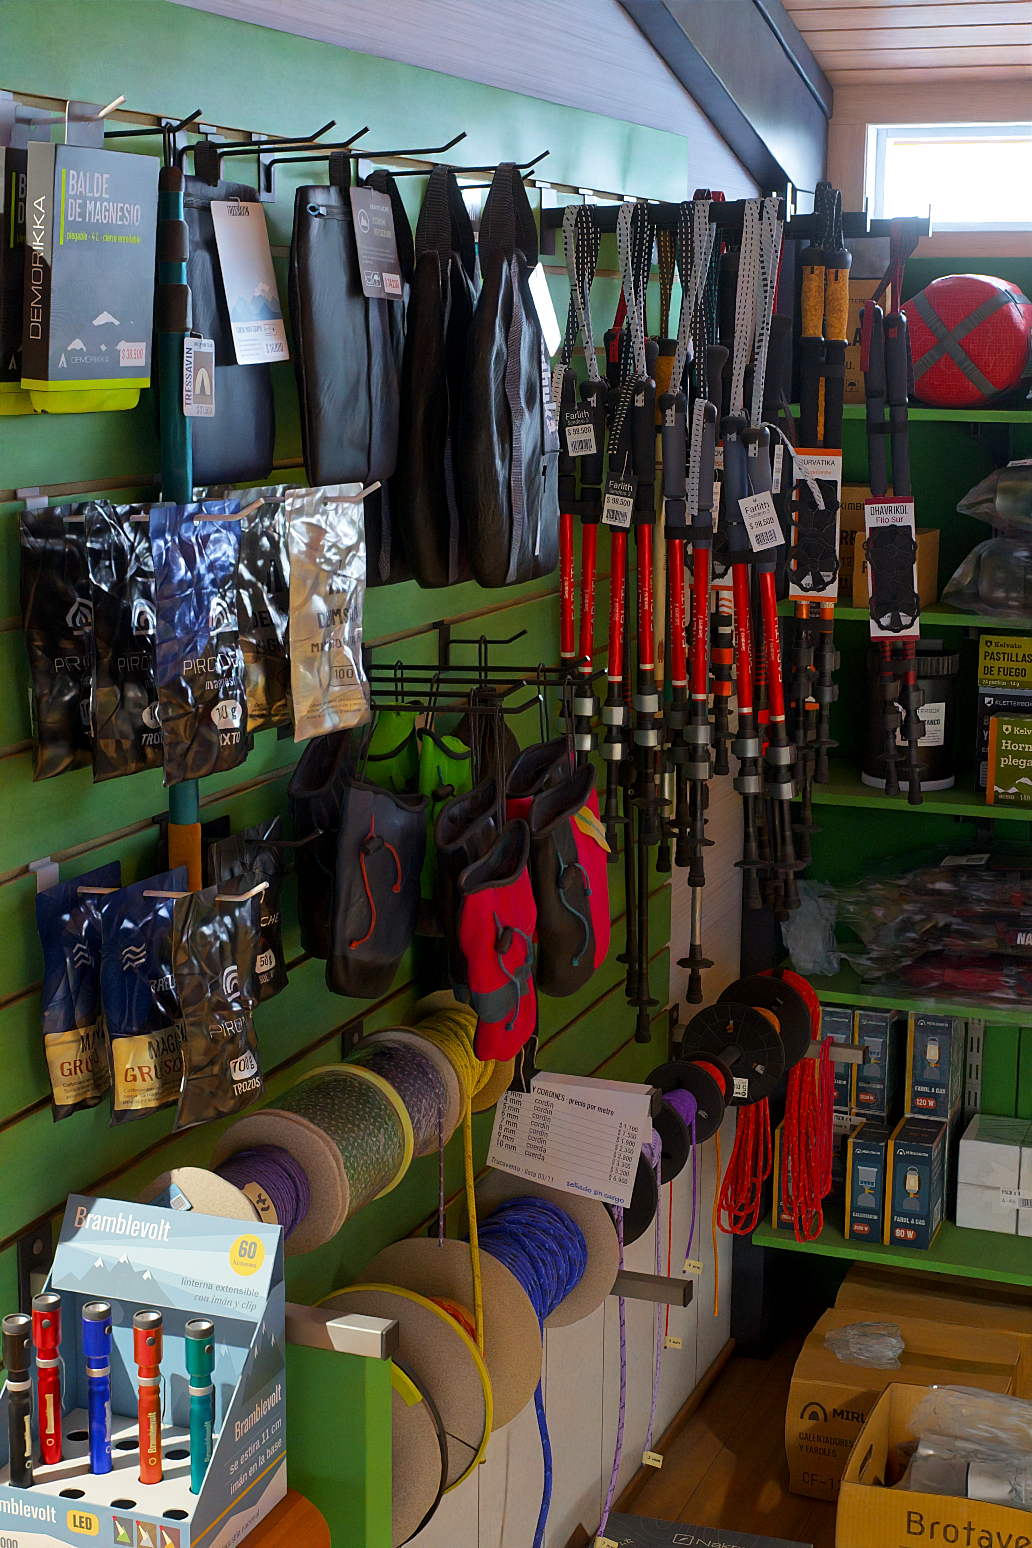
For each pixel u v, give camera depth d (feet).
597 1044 10.842
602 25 10.042
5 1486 5.772
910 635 10.975
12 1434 5.830
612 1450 11.784
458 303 7.721
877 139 13.193
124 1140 6.778
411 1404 7.056
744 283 9.123
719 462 10.443
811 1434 12.068
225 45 6.844
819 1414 12.054
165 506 6.130
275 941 6.947
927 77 12.716
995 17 11.810
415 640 8.489
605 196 10.171
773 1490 12.216
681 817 9.689
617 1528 10.969
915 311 11.934
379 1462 6.281
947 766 12.681
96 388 5.867
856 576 12.319
